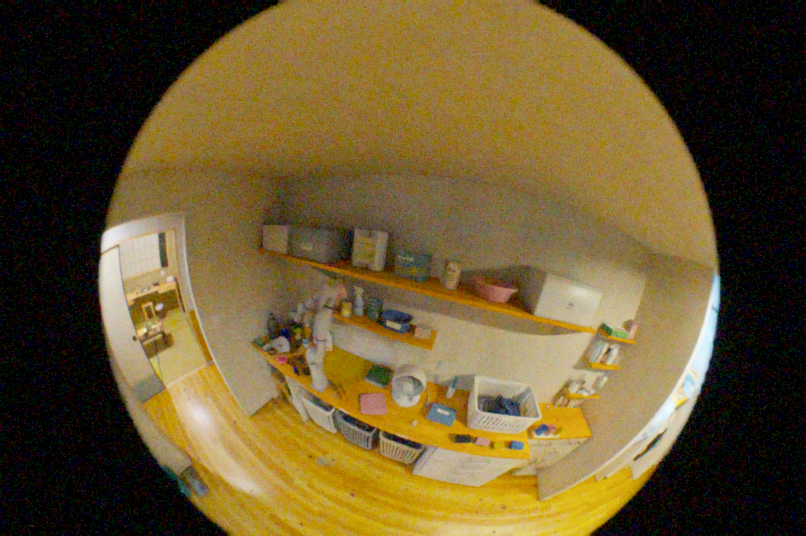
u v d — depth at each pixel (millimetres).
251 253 1105
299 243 987
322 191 1149
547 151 351
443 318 1110
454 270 836
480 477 777
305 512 463
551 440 716
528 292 763
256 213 1050
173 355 1037
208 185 591
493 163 573
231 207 825
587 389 785
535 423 851
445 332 1130
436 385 1237
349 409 917
